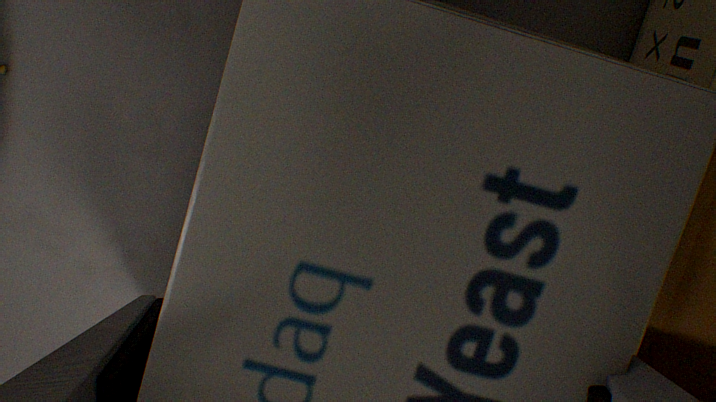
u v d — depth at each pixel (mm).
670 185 101
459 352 104
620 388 102
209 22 216
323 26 95
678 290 202
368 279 101
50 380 98
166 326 102
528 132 99
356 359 104
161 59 218
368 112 97
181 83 219
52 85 218
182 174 224
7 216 224
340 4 94
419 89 97
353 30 95
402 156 98
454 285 102
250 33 95
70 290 230
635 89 98
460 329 103
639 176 100
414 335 103
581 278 103
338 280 101
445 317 103
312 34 95
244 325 102
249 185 98
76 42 216
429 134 98
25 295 229
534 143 99
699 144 100
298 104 97
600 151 100
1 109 218
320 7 94
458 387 105
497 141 99
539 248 102
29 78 217
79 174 223
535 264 102
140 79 218
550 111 98
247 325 102
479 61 97
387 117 97
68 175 223
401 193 99
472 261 102
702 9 190
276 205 99
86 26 215
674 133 100
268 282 101
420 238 101
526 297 103
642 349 205
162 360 102
